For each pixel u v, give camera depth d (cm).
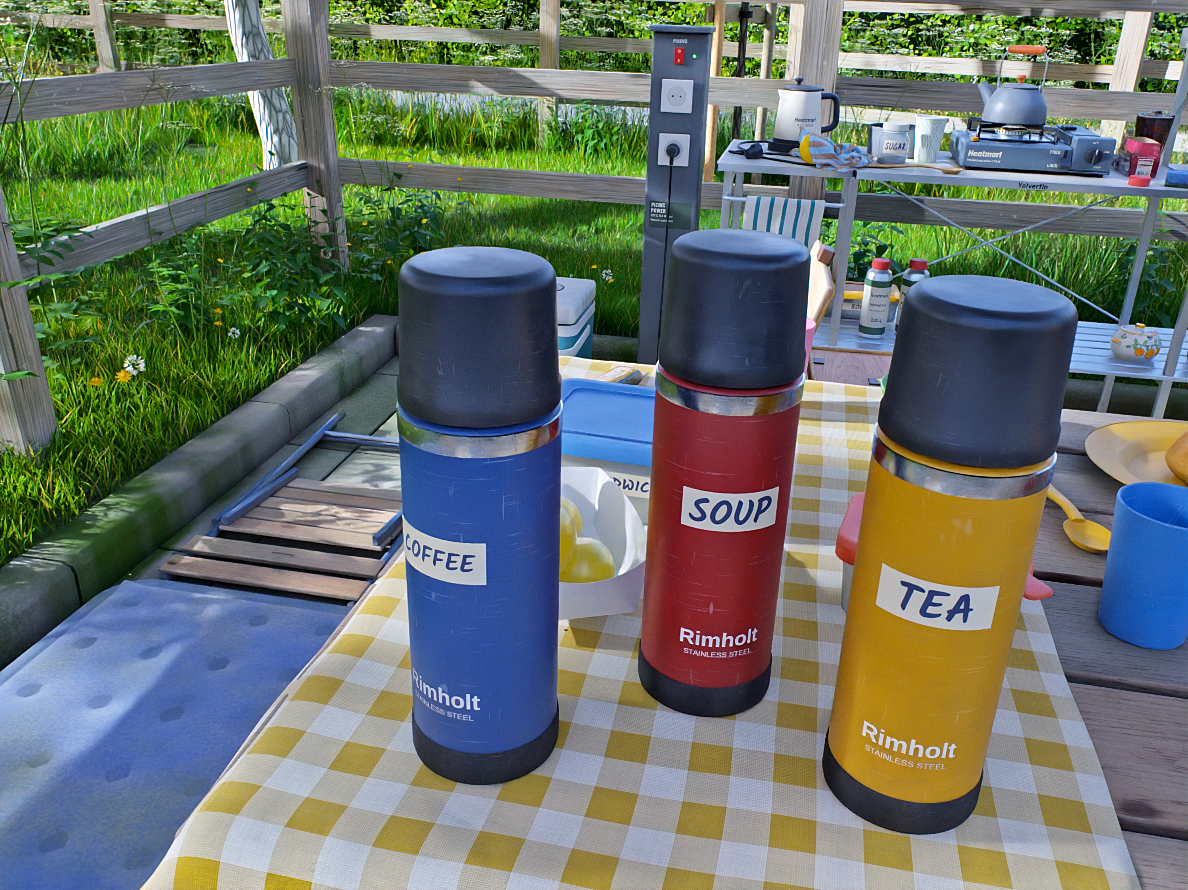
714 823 55.0
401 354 49.1
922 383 46.0
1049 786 58.4
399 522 233.0
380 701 63.5
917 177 237.9
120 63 759.7
